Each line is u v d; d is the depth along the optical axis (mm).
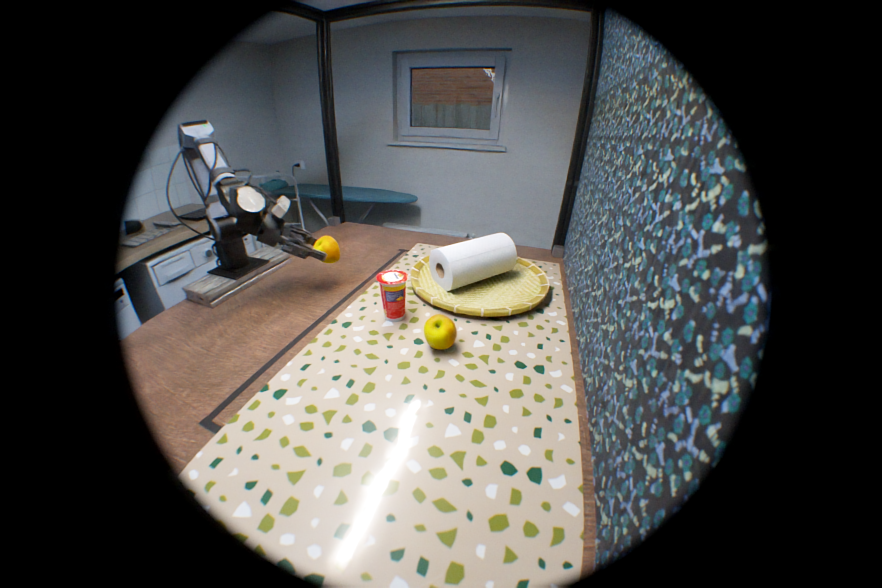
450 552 286
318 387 490
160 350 531
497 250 802
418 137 2051
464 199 2108
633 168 435
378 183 2243
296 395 471
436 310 715
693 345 220
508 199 2017
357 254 1009
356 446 399
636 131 433
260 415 429
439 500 339
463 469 376
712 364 190
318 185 2269
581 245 760
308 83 2005
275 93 2110
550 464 383
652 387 275
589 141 845
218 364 518
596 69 773
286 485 339
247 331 612
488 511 328
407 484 355
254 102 1971
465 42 1622
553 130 1729
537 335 642
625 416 320
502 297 770
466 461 387
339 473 362
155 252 1073
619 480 289
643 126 403
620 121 530
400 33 1687
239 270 764
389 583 252
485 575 263
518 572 265
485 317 697
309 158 2308
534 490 351
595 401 434
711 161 220
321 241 734
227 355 542
